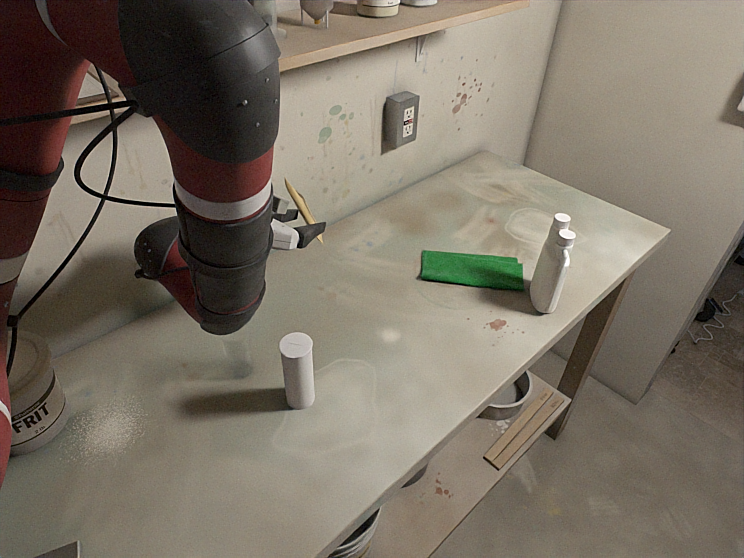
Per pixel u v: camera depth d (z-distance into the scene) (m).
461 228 1.317
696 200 1.540
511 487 1.744
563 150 1.779
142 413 0.869
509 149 1.792
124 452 0.814
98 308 0.977
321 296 1.104
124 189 0.901
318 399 0.902
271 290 1.113
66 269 0.898
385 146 1.327
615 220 1.369
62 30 0.388
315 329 1.030
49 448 0.816
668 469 1.817
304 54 0.773
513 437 1.602
